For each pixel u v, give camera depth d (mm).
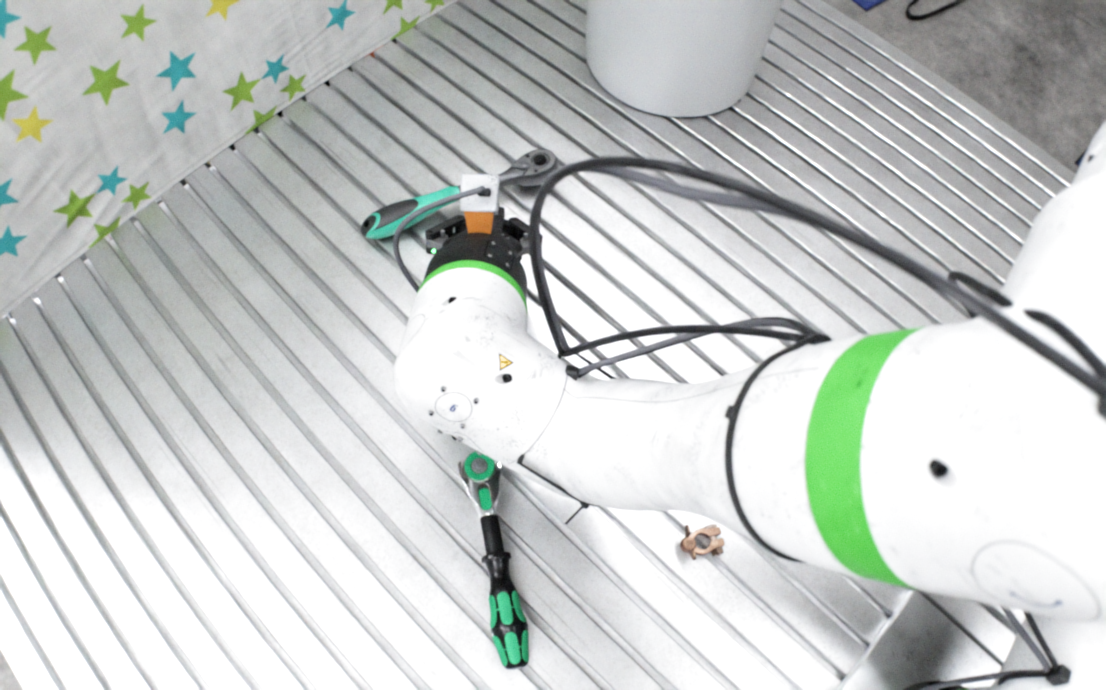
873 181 995
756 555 763
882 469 282
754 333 443
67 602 718
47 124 758
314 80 1041
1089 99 2289
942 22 2428
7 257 825
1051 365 232
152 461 794
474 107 1035
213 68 891
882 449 283
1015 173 1013
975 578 256
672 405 468
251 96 972
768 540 374
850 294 908
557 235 950
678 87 975
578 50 1093
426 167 1000
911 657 698
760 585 748
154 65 820
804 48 1113
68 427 809
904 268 238
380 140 1006
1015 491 228
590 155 1014
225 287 897
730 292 905
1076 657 480
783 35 1125
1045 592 230
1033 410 229
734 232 947
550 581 749
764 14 885
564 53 1089
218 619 720
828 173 996
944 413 260
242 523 767
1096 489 207
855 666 702
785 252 934
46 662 695
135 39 776
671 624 731
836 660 713
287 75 996
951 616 732
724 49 914
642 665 723
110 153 854
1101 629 484
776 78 1078
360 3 1002
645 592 745
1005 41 2403
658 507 508
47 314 890
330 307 887
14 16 649
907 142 1030
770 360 391
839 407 312
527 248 781
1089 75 2348
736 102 1052
